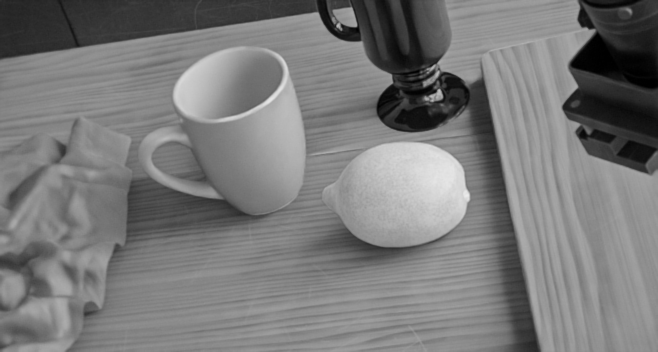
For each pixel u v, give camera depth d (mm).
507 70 1222
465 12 1332
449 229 1110
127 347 1123
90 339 1137
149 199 1239
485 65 1232
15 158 1257
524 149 1150
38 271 1154
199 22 2295
